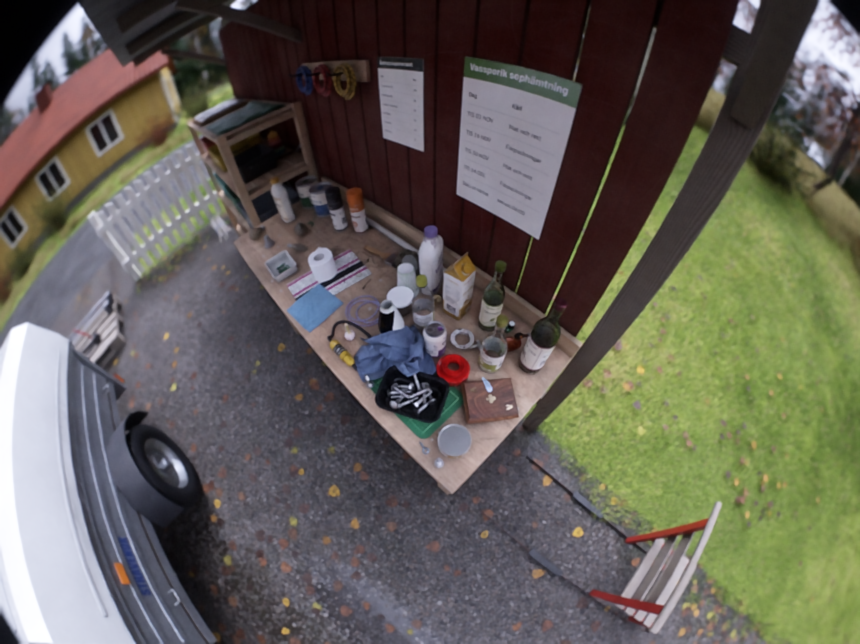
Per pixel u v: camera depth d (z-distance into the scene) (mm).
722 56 195
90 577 325
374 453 1551
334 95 853
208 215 2463
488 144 650
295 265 1064
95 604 271
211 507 1300
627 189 499
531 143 573
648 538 1090
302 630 1044
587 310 804
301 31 649
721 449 1582
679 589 610
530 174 637
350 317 988
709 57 203
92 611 241
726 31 144
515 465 1553
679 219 470
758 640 810
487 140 642
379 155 962
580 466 1554
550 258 781
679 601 1122
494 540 1360
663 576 774
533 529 1389
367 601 1171
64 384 672
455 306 947
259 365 1762
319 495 1419
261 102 1132
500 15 361
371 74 683
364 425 1623
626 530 1371
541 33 354
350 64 669
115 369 1646
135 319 1906
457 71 534
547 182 622
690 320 2023
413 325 956
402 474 1507
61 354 709
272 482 1424
